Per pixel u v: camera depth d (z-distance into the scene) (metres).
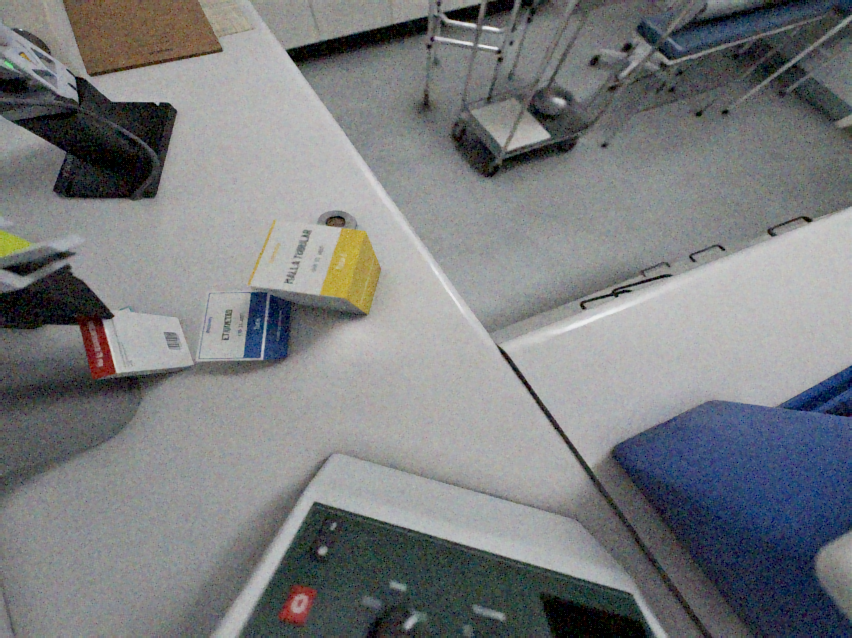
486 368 0.287
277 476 0.258
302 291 0.196
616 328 0.301
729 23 1.014
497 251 1.302
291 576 0.141
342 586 0.142
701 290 0.315
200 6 0.409
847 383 0.287
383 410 0.275
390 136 1.461
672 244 1.331
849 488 0.148
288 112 0.368
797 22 1.090
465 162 1.429
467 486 0.259
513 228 1.335
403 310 0.302
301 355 0.287
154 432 0.265
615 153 1.464
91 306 0.200
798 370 0.294
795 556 0.133
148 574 0.237
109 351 0.212
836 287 0.319
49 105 0.247
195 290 0.302
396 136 1.462
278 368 0.283
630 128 1.509
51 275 0.169
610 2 0.718
